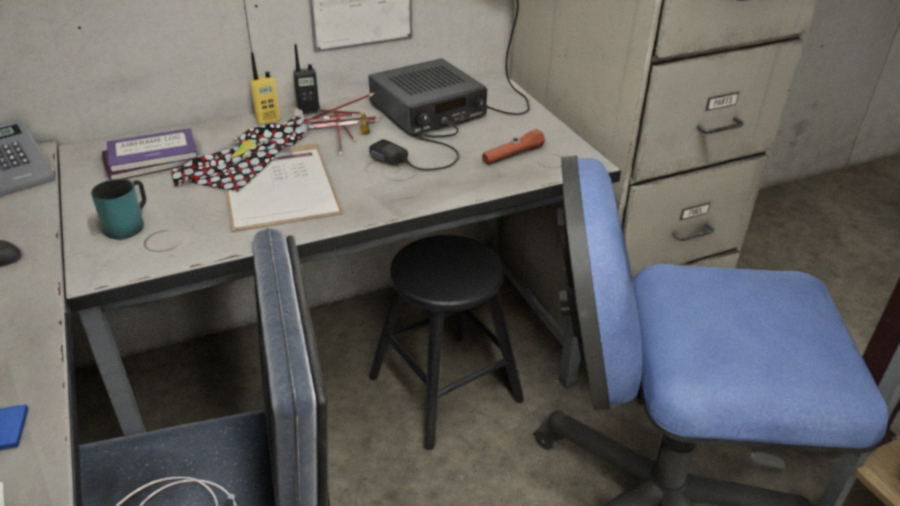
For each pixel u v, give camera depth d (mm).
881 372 1895
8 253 1431
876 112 3131
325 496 1071
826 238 2831
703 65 1711
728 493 1746
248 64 1935
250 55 1924
